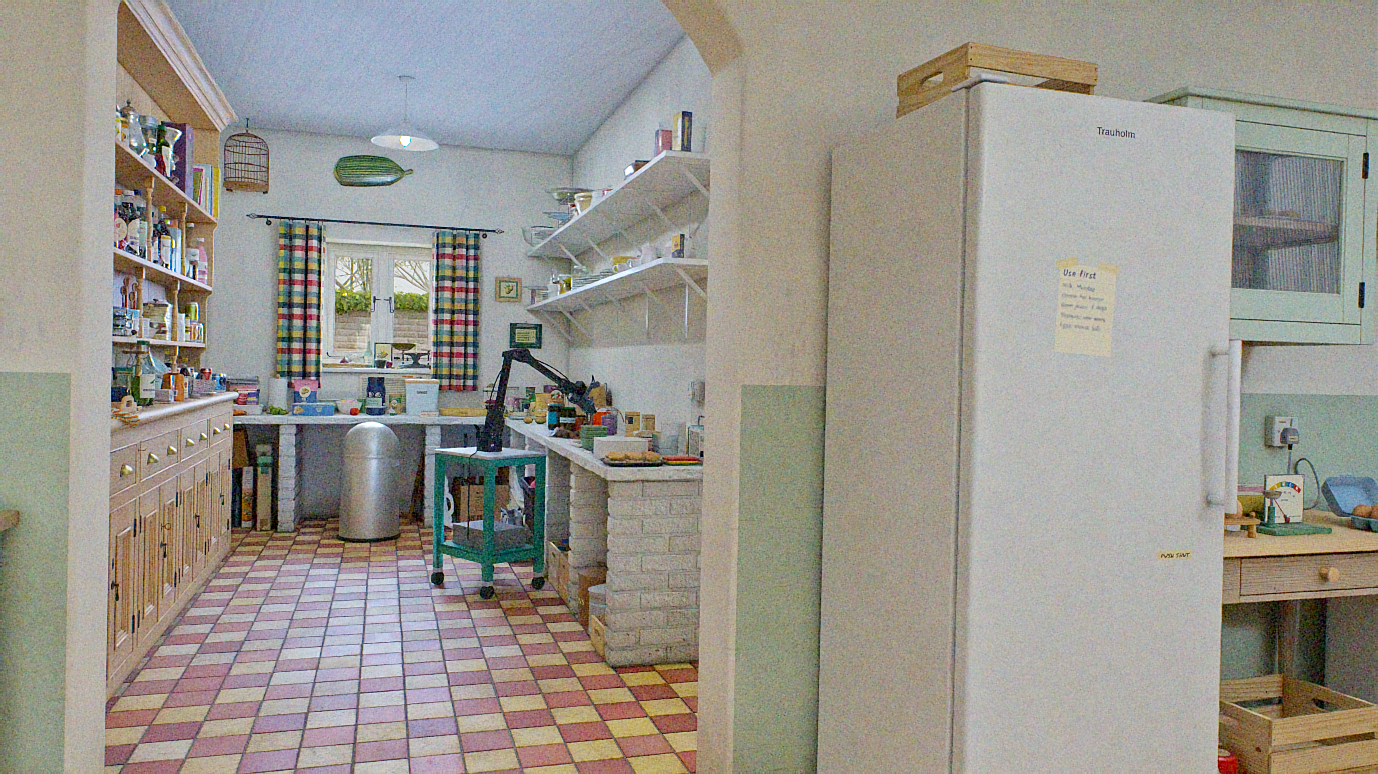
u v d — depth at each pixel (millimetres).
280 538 6286
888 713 2084
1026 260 1830
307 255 7033
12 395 1921
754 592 2401
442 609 4592
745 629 2395
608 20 4606
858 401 2243
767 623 2412
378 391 6951
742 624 2393
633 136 5762
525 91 5847
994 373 1813
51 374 1941
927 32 2520
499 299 7463
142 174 4242
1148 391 1920
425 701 3353
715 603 2488
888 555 2097
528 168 7528
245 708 3247
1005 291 1817
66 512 1953
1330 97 2935
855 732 2227
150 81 4750
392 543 6202
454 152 7359
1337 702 2609
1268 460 2885
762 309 2395
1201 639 1969
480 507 6849
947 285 1896
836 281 2365
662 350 5071
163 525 4061
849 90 2456
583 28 4724
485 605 4686
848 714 2261
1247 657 2873
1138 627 1922
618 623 3761
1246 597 2254
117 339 3865
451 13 4562
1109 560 1898
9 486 1922
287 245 6903
